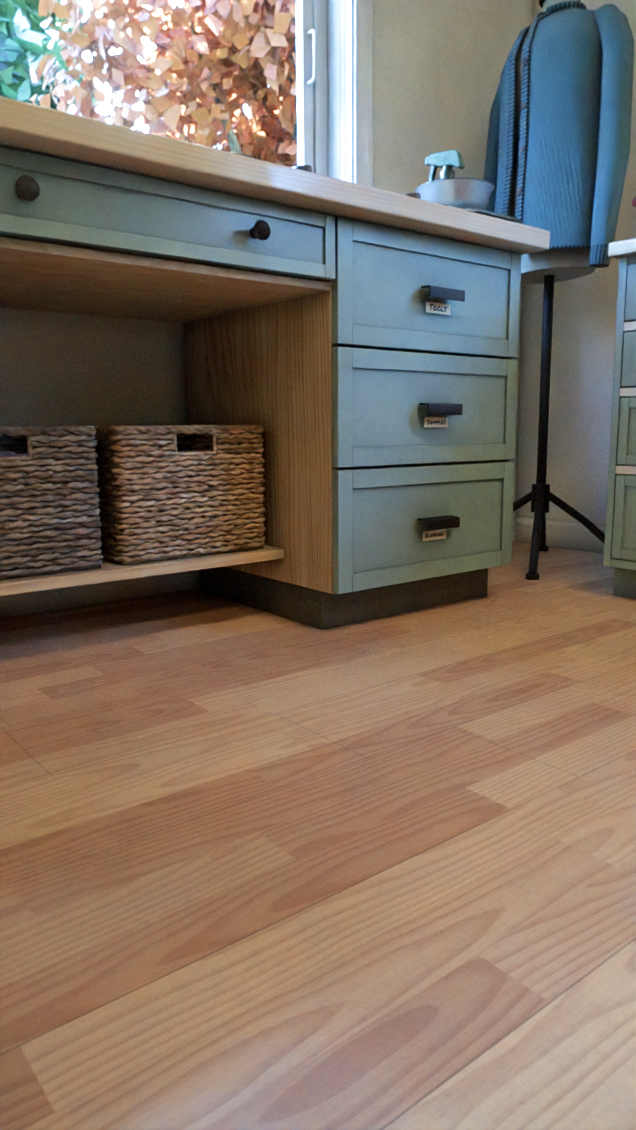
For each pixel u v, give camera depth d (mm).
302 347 1483
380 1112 455
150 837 764
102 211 1119
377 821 792
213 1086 474
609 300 2361
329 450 1453
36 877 697
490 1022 524
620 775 892
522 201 2024
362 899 661
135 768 920
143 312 1649
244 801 836
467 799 837
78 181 1093
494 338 1673
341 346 1539
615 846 741
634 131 2245
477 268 1613
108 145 1052
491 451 1704
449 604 1757
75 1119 452
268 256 1293
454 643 1440
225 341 1689
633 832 767
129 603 1791
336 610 1562
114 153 1061
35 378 1654
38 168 1052
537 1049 501
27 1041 510
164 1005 541
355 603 1592
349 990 554
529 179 2006
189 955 592
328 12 2104
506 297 1680
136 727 1046
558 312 2501
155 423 1837
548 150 1967
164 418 1850
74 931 622
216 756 952
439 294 1511
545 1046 503
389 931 619
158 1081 478
